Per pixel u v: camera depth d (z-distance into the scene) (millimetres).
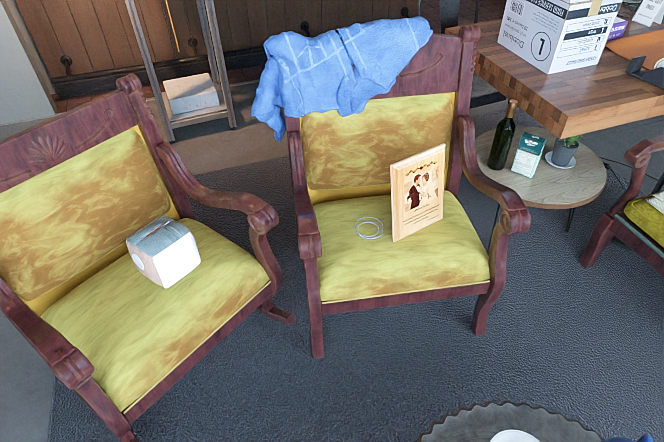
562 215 2343
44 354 1067
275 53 1522
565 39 1769
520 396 1656
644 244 1770
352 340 1830
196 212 2392
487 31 2180
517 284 2025
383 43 1557
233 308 1530
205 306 1454
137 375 1314
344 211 1744
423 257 1585
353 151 1757
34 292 1459
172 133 2829
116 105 1506
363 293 1572
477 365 1746
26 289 1441
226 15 3329
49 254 1443
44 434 1590
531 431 1107
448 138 1828
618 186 2505
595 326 1864
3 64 2847
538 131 2191
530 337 1831
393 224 1571
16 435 1588
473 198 2446
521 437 1082
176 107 2815
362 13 3665
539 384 1688
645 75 1790
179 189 1765
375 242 1619
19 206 1346
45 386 1717
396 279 1570
